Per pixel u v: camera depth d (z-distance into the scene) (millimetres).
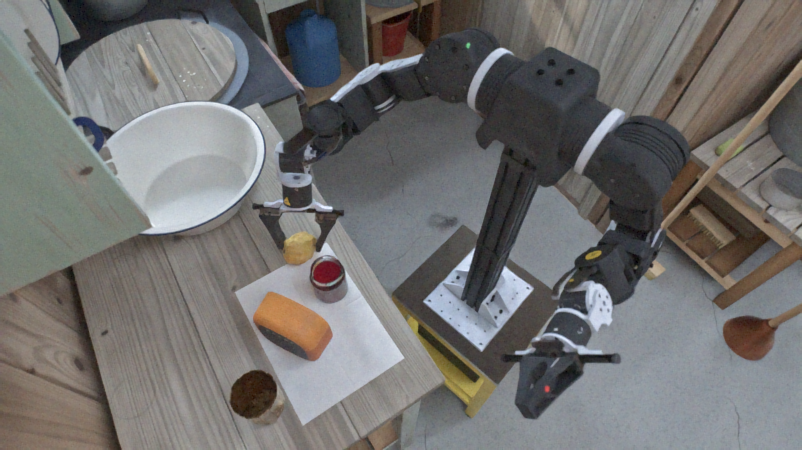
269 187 1057
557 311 638
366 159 2161
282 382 810
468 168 2136
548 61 634
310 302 897
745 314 1736
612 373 1608
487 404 1547
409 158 2167
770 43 1236
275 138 1145
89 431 727
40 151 446
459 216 1983
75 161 475
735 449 1467
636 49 1409
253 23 1782
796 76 1083
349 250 965
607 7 1428
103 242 573
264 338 855
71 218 522
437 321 1220
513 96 628
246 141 1036
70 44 1393
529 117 631
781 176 1443
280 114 1308
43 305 791
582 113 611
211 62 1307
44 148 447
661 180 570
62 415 677
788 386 1581
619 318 1725
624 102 1539
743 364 1626
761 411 1534
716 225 1735
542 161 667
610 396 1563
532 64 633
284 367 825
